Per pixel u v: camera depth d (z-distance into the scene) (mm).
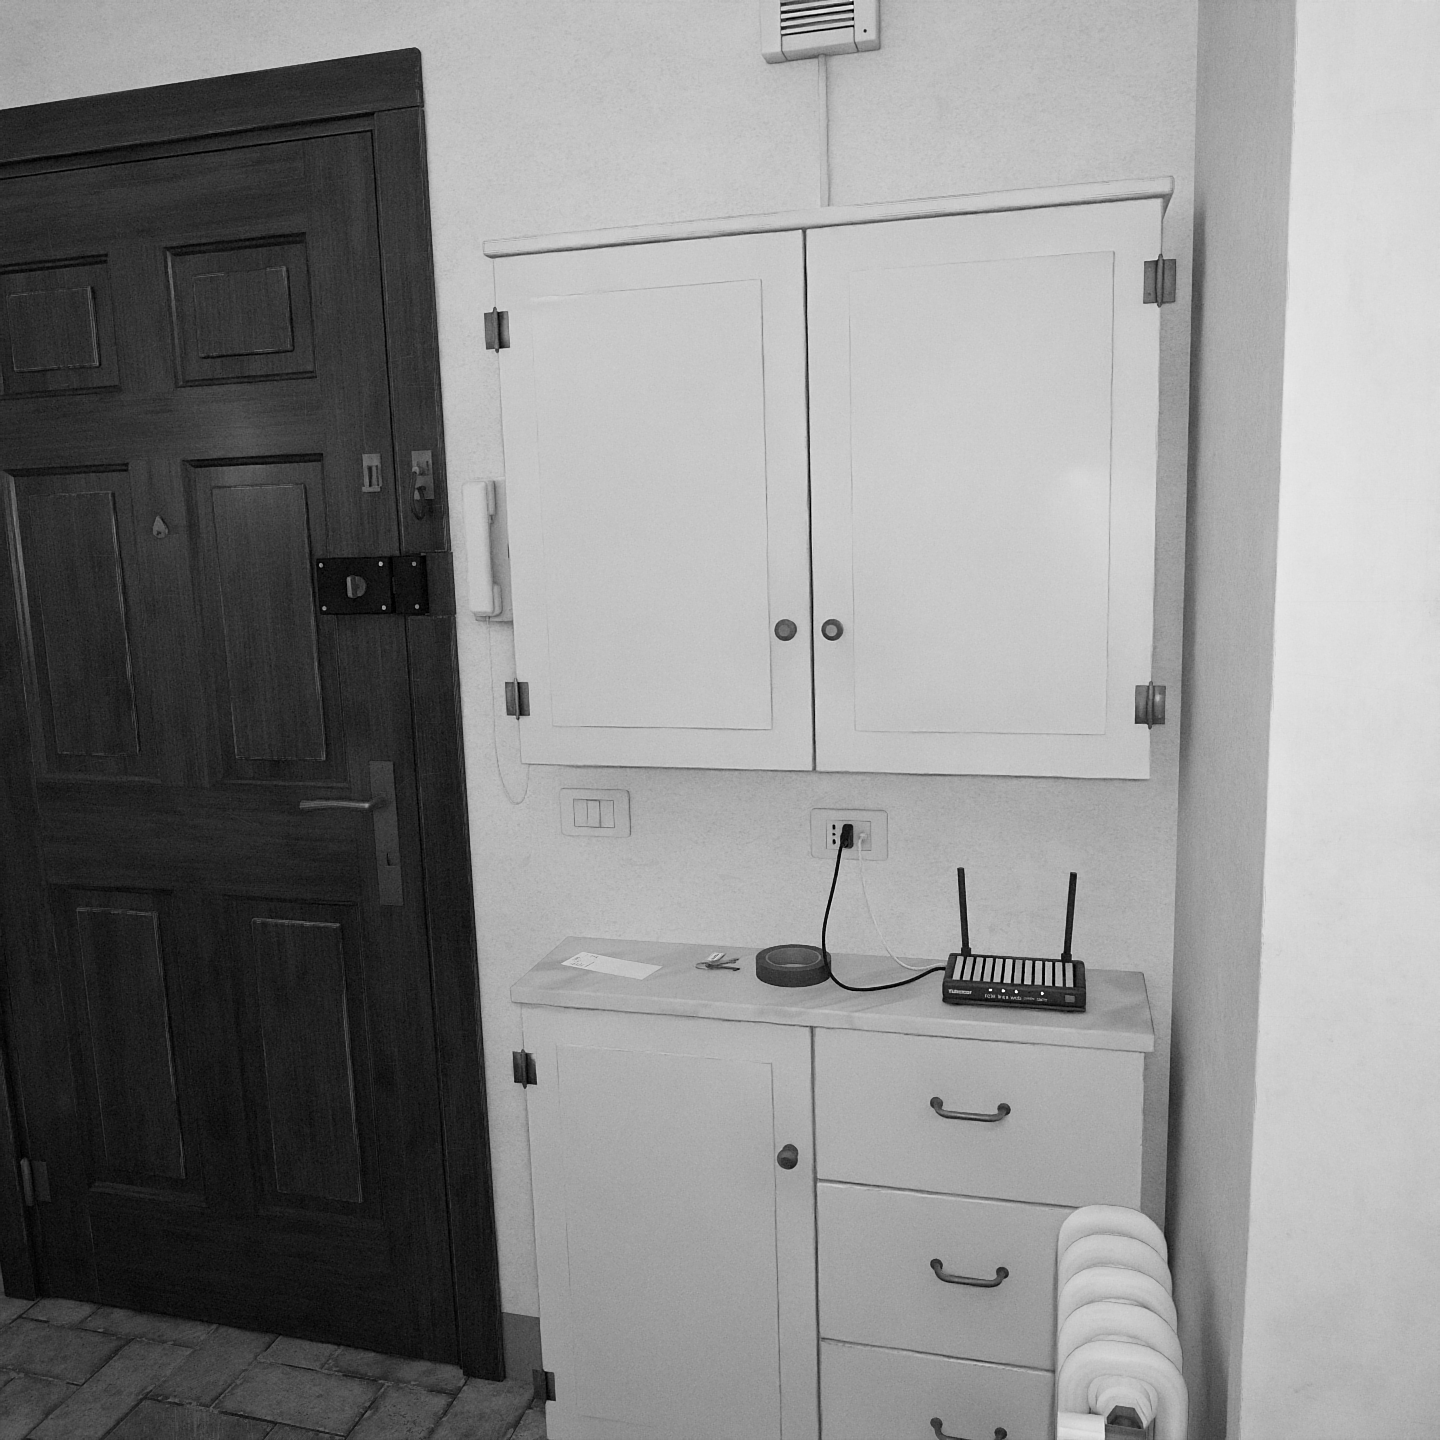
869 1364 1788
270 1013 2239
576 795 1996
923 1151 1713
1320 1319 963
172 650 2164
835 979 1786
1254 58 1131
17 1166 2437
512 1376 2222
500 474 1951
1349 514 867
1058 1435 1100
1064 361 1545
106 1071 2362
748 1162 1782
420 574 1978
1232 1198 1188
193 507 2115
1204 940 1436
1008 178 1688
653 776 1965
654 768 1963
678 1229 1830
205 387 2064
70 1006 2362
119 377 2111
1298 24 827
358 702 2083
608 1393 1909
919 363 1591
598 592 1755
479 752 2039
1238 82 1232
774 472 1666
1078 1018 1655
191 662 2157
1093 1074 1634
